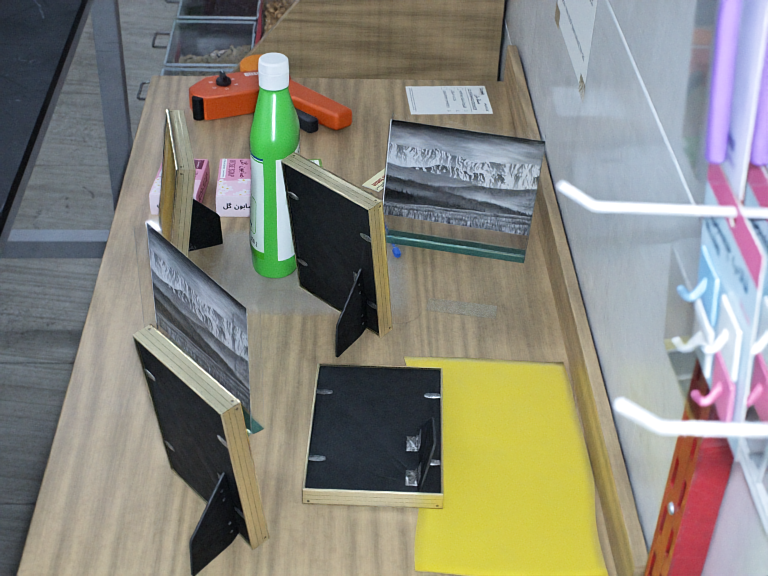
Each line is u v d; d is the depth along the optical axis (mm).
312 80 1855
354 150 1693
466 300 1426
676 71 988
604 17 1253
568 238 1432
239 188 1545
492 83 1867
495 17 1974
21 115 1613
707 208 599
